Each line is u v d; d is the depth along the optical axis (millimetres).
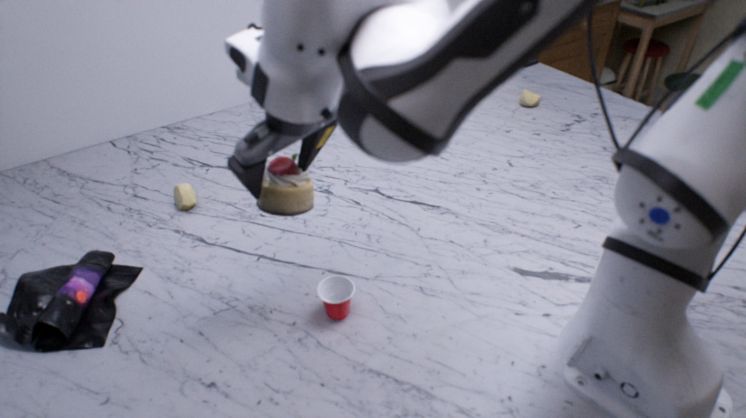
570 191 1007
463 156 1124
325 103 491
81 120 1164
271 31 420
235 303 789
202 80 1274
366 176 1069
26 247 911
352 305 780
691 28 2952
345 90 383
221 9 1208
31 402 656
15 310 774
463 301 780
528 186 1025
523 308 766
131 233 936
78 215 985
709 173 394
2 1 968
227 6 1212
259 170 566
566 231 908
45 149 1153
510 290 796
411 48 372
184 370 692
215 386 671
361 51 397
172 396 660
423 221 942
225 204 1002
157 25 1148
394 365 690
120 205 1008
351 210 975
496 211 961
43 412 644
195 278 836
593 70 465
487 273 828
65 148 1177
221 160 1138
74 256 888
